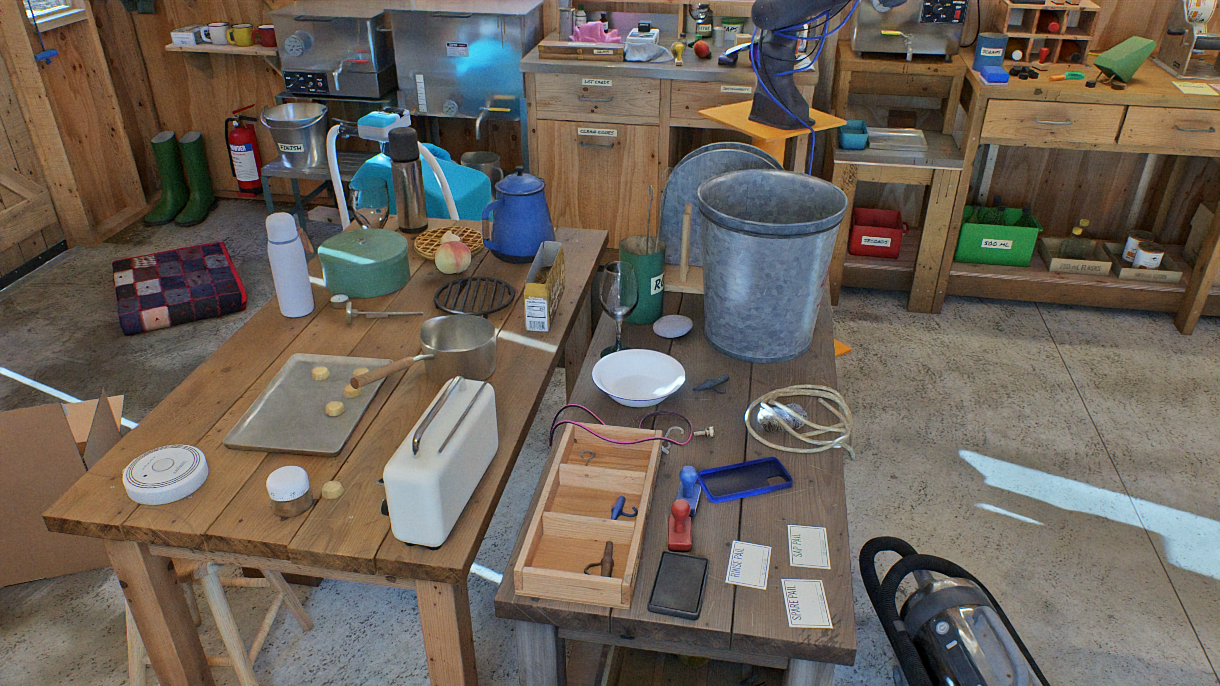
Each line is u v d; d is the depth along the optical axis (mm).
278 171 3667
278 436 1574
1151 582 2304
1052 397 3023
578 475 1483
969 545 2416
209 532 1372
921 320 3472
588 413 1696
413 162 2234
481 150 4243
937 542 2425
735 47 3249
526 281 1871
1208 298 3389
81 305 3539
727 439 1629
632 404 1695
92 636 2137
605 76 3280
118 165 4193
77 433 2497
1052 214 3944
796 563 1361
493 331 1756
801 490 1509
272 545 1357
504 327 1913
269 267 3838
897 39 3271
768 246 1693
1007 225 3649
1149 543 2426
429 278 2109
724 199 1909
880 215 3706
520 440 1594
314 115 3763
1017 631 2164
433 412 1321
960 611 1879
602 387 1699
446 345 1806
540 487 1512
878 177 3312
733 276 1762
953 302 3599
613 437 1580
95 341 3304
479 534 1385
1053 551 2398
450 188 3111
